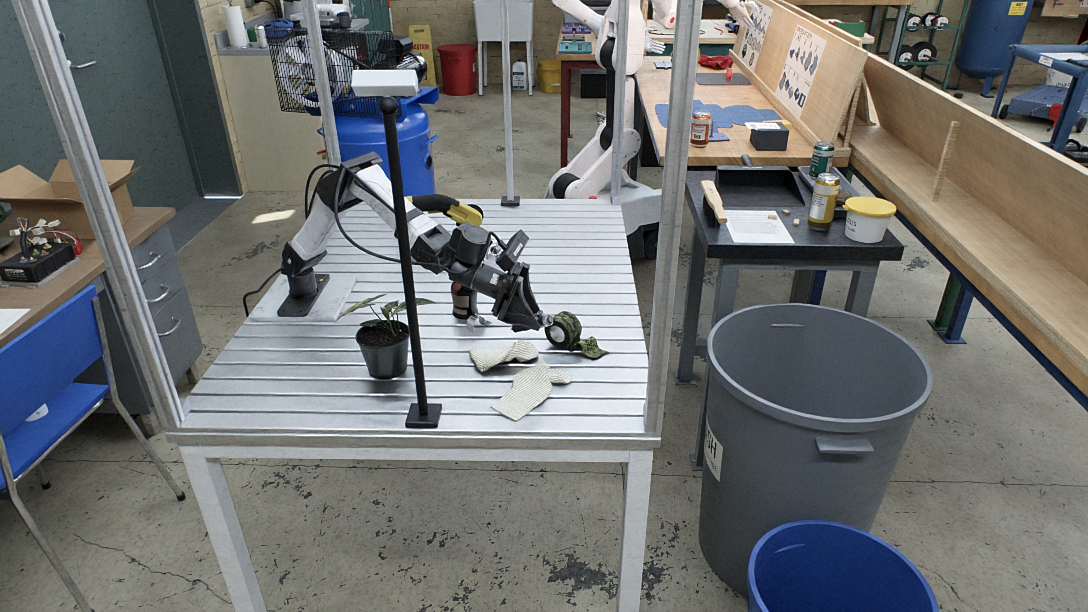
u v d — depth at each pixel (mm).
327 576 2068
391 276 1843
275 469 2458
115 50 3839
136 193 4042
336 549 2154
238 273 3753
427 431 1311
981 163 1922
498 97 7040
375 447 1341
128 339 2385
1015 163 1715
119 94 3879
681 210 1077
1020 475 2408
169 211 2550
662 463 2471
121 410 2130
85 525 2243
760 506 1808
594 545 2160
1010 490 2348
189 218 4398
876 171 2342
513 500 2324
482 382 1437
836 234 2042
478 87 7419
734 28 4772
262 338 1586
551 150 5548
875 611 1673
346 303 1722
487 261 1877
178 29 4195
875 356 1960
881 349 1937
